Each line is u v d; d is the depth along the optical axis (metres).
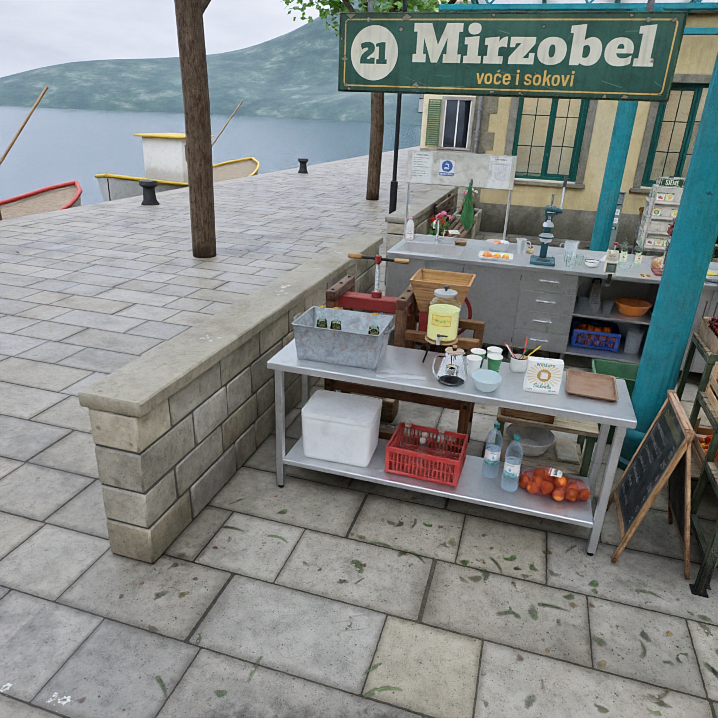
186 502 2.955
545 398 2.755
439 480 3.089
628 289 5.363
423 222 8.150
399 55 2.256
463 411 3.454
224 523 3.048
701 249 3.104
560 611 2.589
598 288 5.275
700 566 2.705
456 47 2.189
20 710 2.070
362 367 2.988
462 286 3.235
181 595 2.587
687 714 2.158
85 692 2.143
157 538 2.743
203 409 2.977
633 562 2.899
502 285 5.058
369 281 5.795
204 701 2.130
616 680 2.279
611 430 3.916
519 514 3.217
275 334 3.731
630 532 2.796
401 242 5.632
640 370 3.509
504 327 5.190
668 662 2.365
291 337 3.991
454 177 5.412
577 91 2.127
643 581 2.781
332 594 2.628
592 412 2.640
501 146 10.712
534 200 10.886
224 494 3.278
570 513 2.920
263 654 2.324
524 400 2.726
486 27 2.137
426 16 2.180
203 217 8.180
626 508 2.965
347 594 2.631
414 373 2.963
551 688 2.235
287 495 3.292
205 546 2.883
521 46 2.127
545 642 2.432
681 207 3.131
